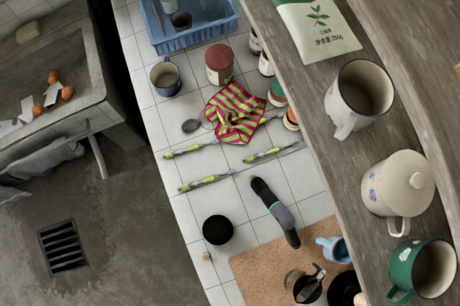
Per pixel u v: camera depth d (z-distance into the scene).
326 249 0.942
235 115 1.059
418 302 0.476
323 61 0.555
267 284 0.973
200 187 1.030
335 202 0.509
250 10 0.572
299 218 1.017
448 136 0.220
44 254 1.729
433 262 0.475
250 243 1.000
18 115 1.282
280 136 1.065
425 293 0.428
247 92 1.089
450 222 0.225
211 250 0.994
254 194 1.029
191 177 1.035
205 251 0.993
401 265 0.443
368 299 0.480
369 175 0.486
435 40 0.237
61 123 1.086
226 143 1.058
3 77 1.151
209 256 0.977
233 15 1.027
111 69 1.302
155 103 1.079
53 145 1.113
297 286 0.837
